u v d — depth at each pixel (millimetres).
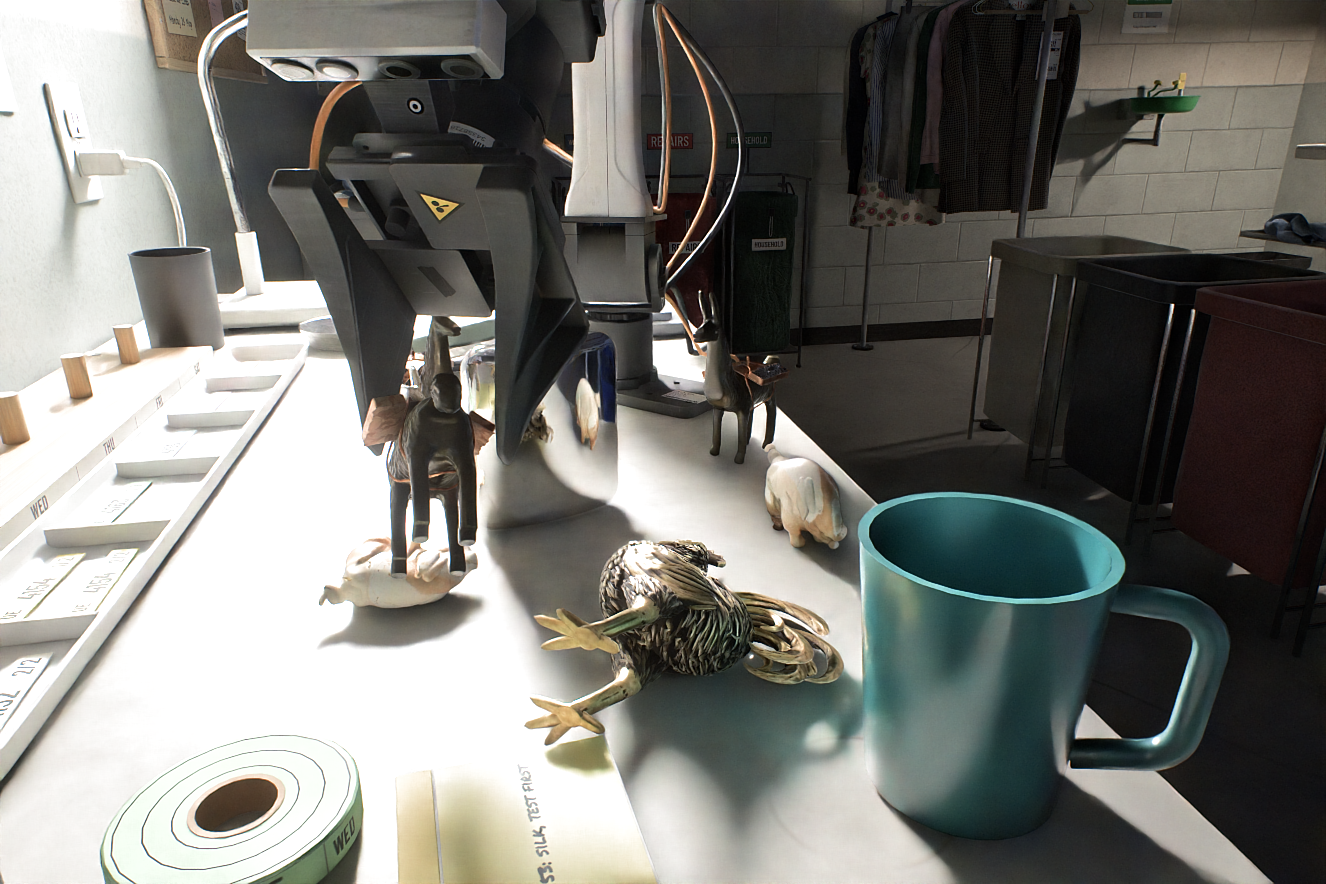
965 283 4760
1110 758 309
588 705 343
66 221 932
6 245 815
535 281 400
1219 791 1614
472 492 359
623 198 703
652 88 4133
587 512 557
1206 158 4784
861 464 3098
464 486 359
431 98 351
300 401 780
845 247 4566
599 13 465
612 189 703
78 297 943
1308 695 1876
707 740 354
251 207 1656
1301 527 1979
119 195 1069
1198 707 293
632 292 728
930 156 3405
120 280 1051
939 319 4801
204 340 933
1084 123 4590
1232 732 1764
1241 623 2133
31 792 333
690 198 4264
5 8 854
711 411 746
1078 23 3192
